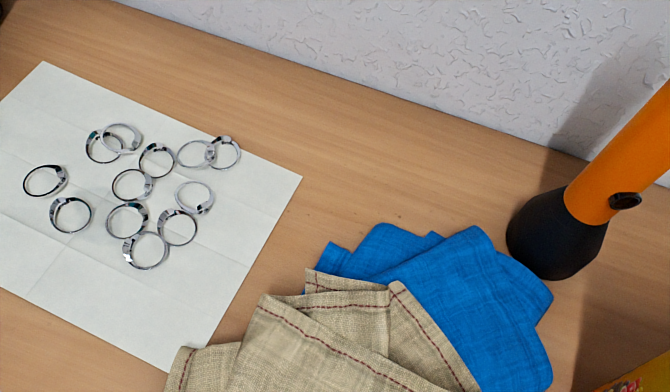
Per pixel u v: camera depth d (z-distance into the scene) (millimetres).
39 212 290
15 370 250
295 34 349
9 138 311
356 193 317
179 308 272
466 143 344
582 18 275
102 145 308
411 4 302
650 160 218
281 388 234
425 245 296
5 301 266
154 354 259
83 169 306
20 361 253
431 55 326
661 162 217
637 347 287
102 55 350
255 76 354
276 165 320
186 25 372
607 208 249
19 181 298
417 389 218
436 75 337
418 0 298
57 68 340
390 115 349
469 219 316
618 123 320
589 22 275
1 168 301
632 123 221
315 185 317
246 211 303
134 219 294
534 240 284
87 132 318
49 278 273
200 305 274
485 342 258
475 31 302
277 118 339
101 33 359
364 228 306
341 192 316
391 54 336
